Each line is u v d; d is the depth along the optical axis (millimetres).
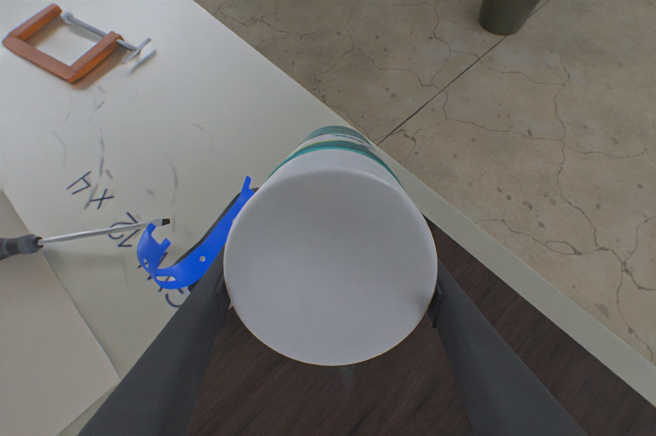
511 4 1681
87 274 497
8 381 438
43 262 505
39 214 540
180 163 576
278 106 624
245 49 688
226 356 446
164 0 758
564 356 440
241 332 459
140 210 540
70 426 418
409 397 423
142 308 476
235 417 417
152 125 611
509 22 1769
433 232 514
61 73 650
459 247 504
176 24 724
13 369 444
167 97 638
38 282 492
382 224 98
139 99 637
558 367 435
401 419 414
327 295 104
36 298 483
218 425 414
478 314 96
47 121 619
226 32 710
